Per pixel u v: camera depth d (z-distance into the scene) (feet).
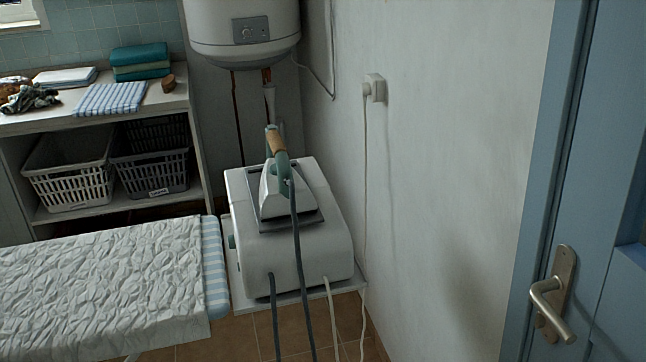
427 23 3.660
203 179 7.604
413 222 4.639
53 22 7.808
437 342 4.546
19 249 4.073
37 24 7.747
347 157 6.663
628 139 2.034
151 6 8.052
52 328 3.277
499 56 2.835
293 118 9.564
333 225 3.515
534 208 2.682
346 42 5.800
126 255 3.933
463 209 3.597
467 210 3.539
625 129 2.040
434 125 3.839
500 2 2.737
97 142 8.580
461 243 3.722
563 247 2.518
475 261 3.548
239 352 6.816
